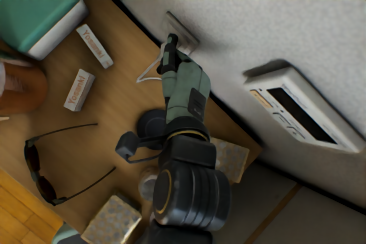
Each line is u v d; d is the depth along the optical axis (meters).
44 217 1.468
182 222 0.293
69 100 0.564
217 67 0.481
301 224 0.587
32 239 1.468
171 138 0.355
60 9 0.501
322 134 0.328
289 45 0.268
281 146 0.588
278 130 0.513
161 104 0.645
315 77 0.279
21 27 0.492
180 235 0.295
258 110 0.505
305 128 0.352
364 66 0.217
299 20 0.229
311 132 0.348
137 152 0.645
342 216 0.523
